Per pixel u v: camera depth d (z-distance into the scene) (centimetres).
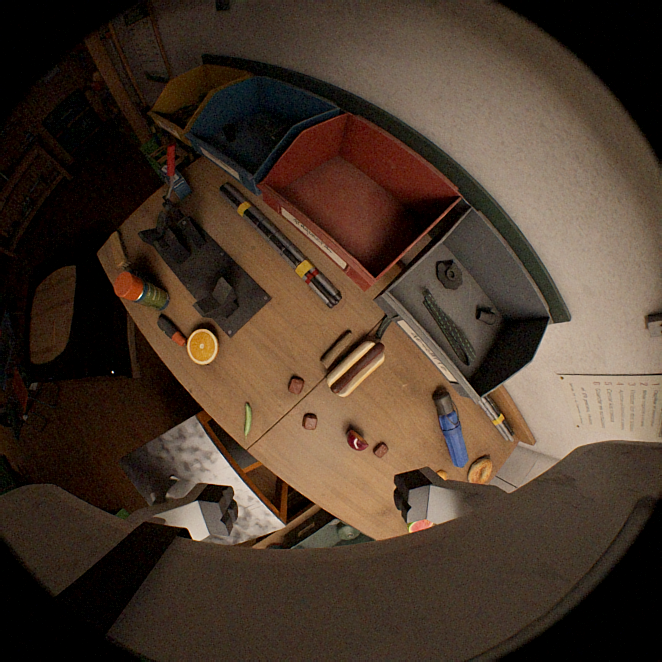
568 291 20.5
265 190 27.6
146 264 52.2
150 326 51.0
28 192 96.4
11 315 113.6
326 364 51.7
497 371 28.2
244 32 14.9
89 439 120.0
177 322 51.8
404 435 54.1
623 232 8.0
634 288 9.3
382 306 31.5
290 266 55.5
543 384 36.2
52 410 116.1
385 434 53.7
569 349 25.3
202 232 53.8
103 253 51.0
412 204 32.3
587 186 9.5
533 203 17.6
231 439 104.3
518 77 6.2
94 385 126.1
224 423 50.7
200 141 27.8
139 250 52.3
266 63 22.3
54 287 82.9
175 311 52.0
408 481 7.4
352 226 32.9
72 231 133.1
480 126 15.3
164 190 54.5
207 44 18.9
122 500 117.1
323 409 53.1
